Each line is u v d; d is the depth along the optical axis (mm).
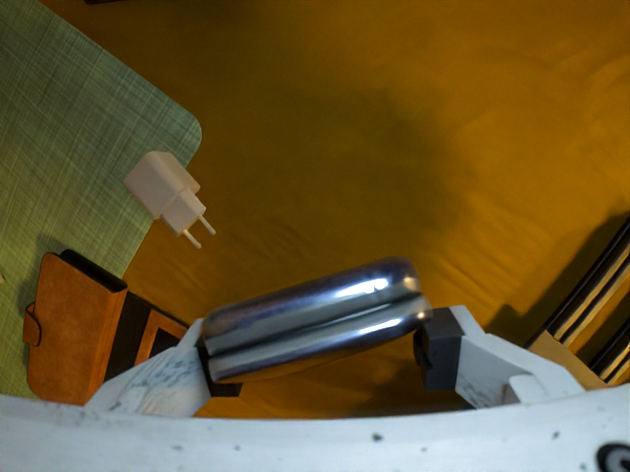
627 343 222
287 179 265
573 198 233
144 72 271
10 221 316
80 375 297
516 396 56
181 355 80
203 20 257
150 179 241
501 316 254
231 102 264
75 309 285
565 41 217
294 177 264
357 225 262
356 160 255
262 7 249
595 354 245
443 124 242
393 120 247
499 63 229
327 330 65
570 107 224
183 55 264
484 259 251
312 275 273
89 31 274
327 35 245
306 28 247
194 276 290
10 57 290
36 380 310
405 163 250
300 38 248
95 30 273
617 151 222
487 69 231
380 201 257
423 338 85
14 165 305
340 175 259
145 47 268
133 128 278
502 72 229
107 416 50
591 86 219
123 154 283
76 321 287
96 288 278
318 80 251
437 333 80
